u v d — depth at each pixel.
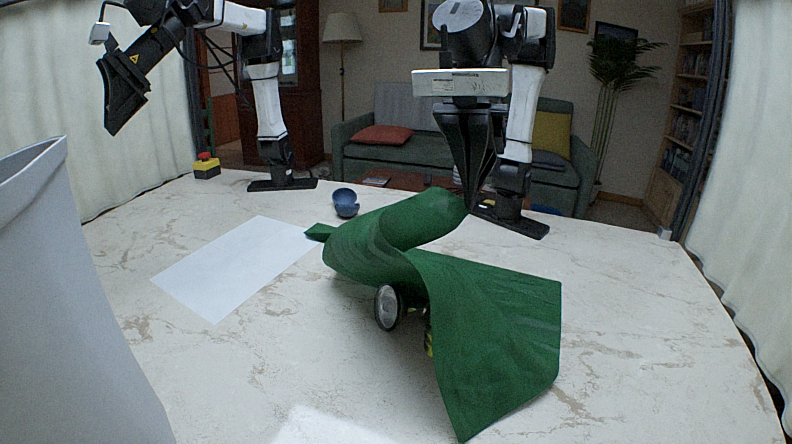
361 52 3.094
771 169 0.343
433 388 0.343
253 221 0.695
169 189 0.879
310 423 0.297
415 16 2.771
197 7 0.410
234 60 0.644
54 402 0.091
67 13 0.453
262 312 0.443
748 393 0.258
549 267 0.560
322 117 3.567
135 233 0.630
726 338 0.358
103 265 0.509
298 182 0.889
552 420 0.296
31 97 0.442
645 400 0.298
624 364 0.353
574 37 2.405
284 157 0.817
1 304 0.068
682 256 0.588
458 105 0.320
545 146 2.508
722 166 0.499
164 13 0.357
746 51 0.367
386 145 2.599
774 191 0.321
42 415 0.082
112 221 0.681
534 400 0.322
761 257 0.355
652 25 2.075
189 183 0.923
